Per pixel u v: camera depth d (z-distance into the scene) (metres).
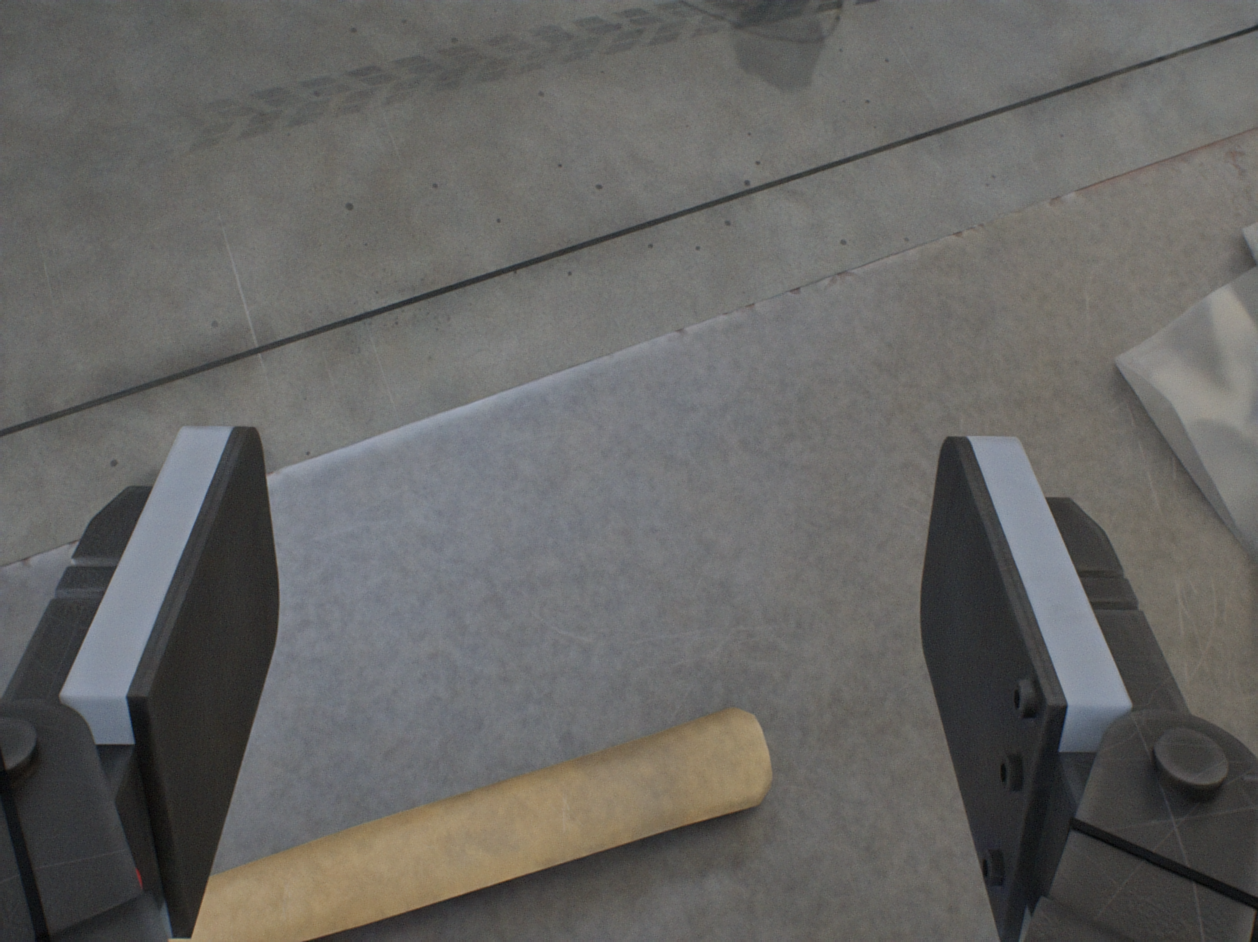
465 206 1.762
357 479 0.585
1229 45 2.057
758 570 0.587
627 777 0.513
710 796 0.518
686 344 0.636
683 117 1.872
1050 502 0.130
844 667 0.571
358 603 0.560
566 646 0.562
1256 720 0.581
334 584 0.563
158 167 1.736
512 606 0.567
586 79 1.883
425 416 1.617
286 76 1.826
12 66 1.782
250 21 1.863
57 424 1.559
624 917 0.515
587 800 0.507
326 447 1.584
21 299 1.627
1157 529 0.619
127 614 0.108
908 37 1.989
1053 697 0.103
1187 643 0.594
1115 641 0.115
